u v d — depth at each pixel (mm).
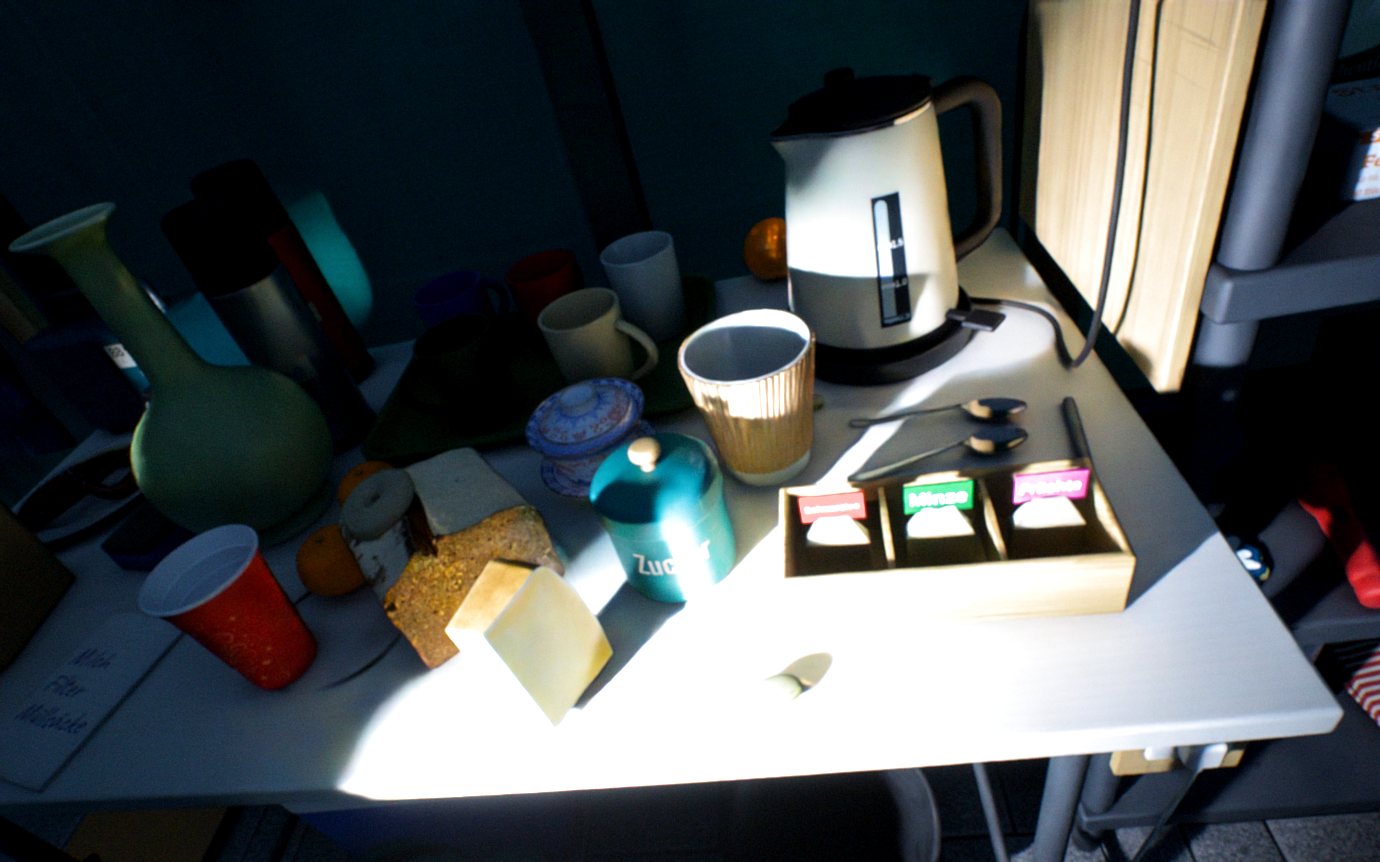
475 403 702
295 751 484
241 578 473
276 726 504
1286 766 893
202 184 725
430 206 993
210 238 625
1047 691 396
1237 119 402
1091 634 415
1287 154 401
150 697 555
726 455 567
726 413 522
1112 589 408
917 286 603
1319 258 438
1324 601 659
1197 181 432
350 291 1105
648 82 919
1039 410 569
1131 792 916
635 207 902
